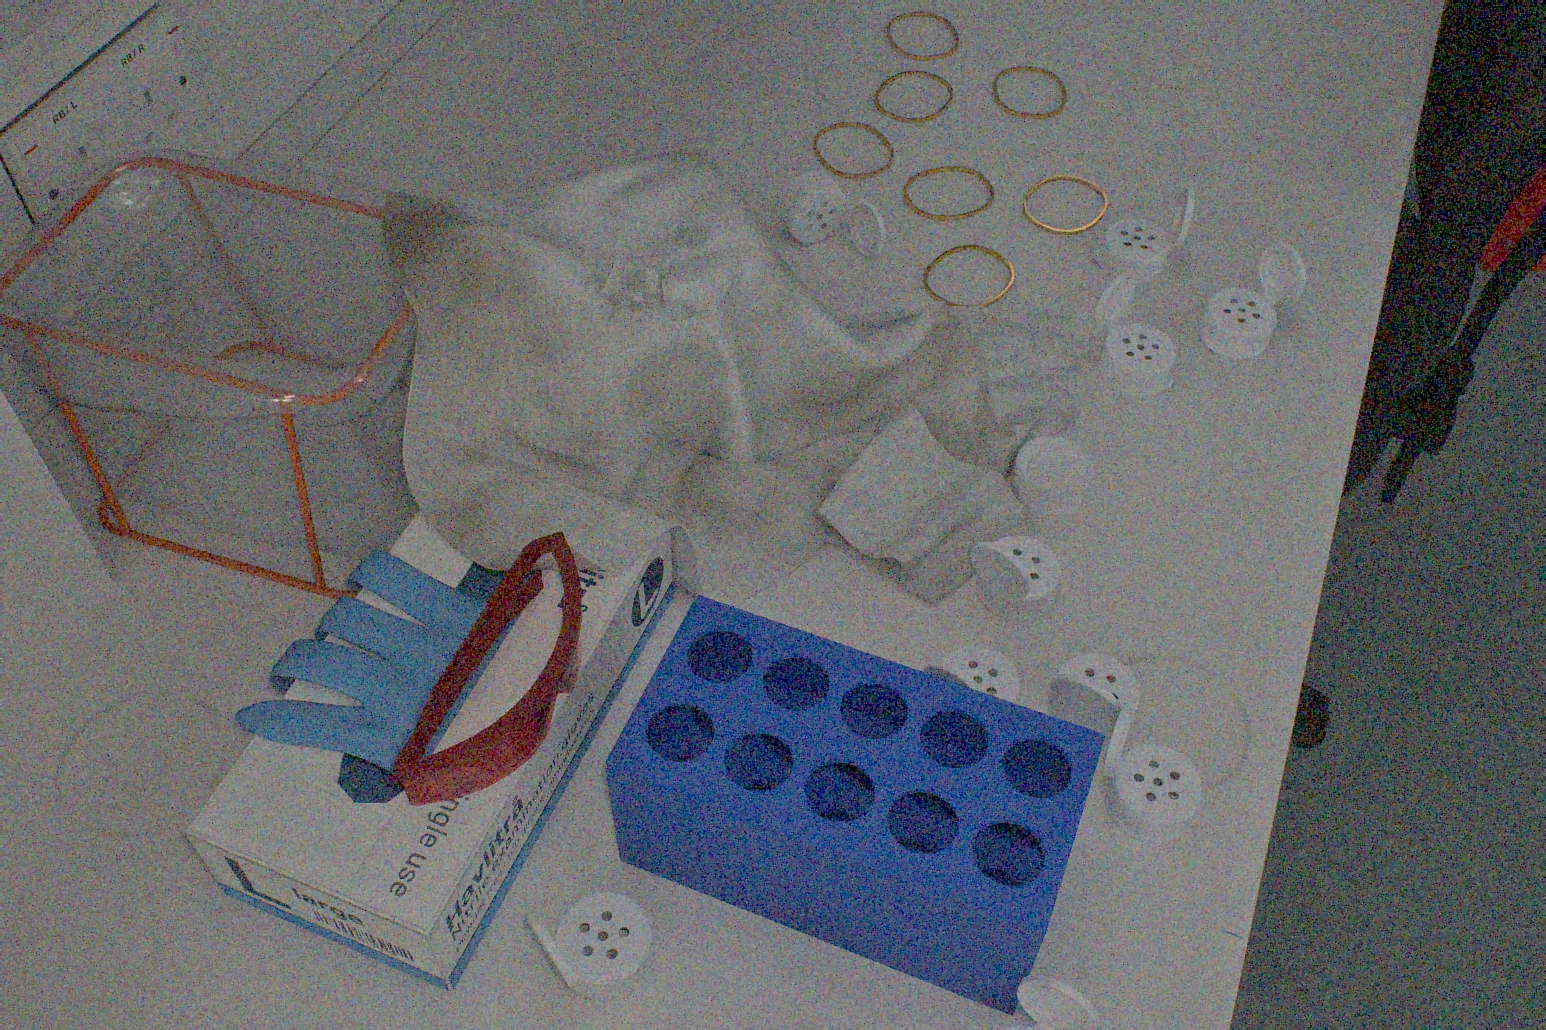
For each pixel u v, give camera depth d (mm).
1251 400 905
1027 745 670
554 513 758
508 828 668
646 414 798
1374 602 1913
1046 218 1014
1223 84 1116
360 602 717
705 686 657
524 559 705
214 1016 657
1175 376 917
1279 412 898
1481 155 965
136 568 817
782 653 669
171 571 815
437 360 753
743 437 805
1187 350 932
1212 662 782
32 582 749
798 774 629
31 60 759
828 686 658
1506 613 1904
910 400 878
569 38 1149
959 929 614
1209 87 1114
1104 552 828
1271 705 765
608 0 1184
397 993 665
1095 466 869
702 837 648
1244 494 856
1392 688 1829
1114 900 695
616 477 814
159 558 821
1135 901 695
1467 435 2103
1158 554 828
